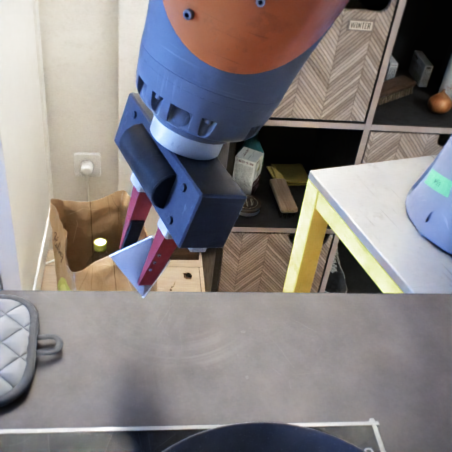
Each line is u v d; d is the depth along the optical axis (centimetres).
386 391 54.0
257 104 39.3
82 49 164.8
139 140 45.3
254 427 44.7
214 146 43.5
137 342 55.5
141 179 44.0
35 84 158.1
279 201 167.4
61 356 53.4
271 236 165.5
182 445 42.9
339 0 35.8
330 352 56.9
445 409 53.1
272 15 34.4
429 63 164.6
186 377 53.0
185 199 41.5
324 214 98.0
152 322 57.6
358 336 58.9
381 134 148.8
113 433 47.5
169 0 36.0
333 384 54.0
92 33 162.4
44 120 170.8
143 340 55.8
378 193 96.7
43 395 50.1
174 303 59.8
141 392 51.3
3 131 117.9
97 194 194.1
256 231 163.8
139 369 53.1
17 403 49.3
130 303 59.2
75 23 160.4
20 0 136.0
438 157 92.3
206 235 42.7
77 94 172.6
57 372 52.0
